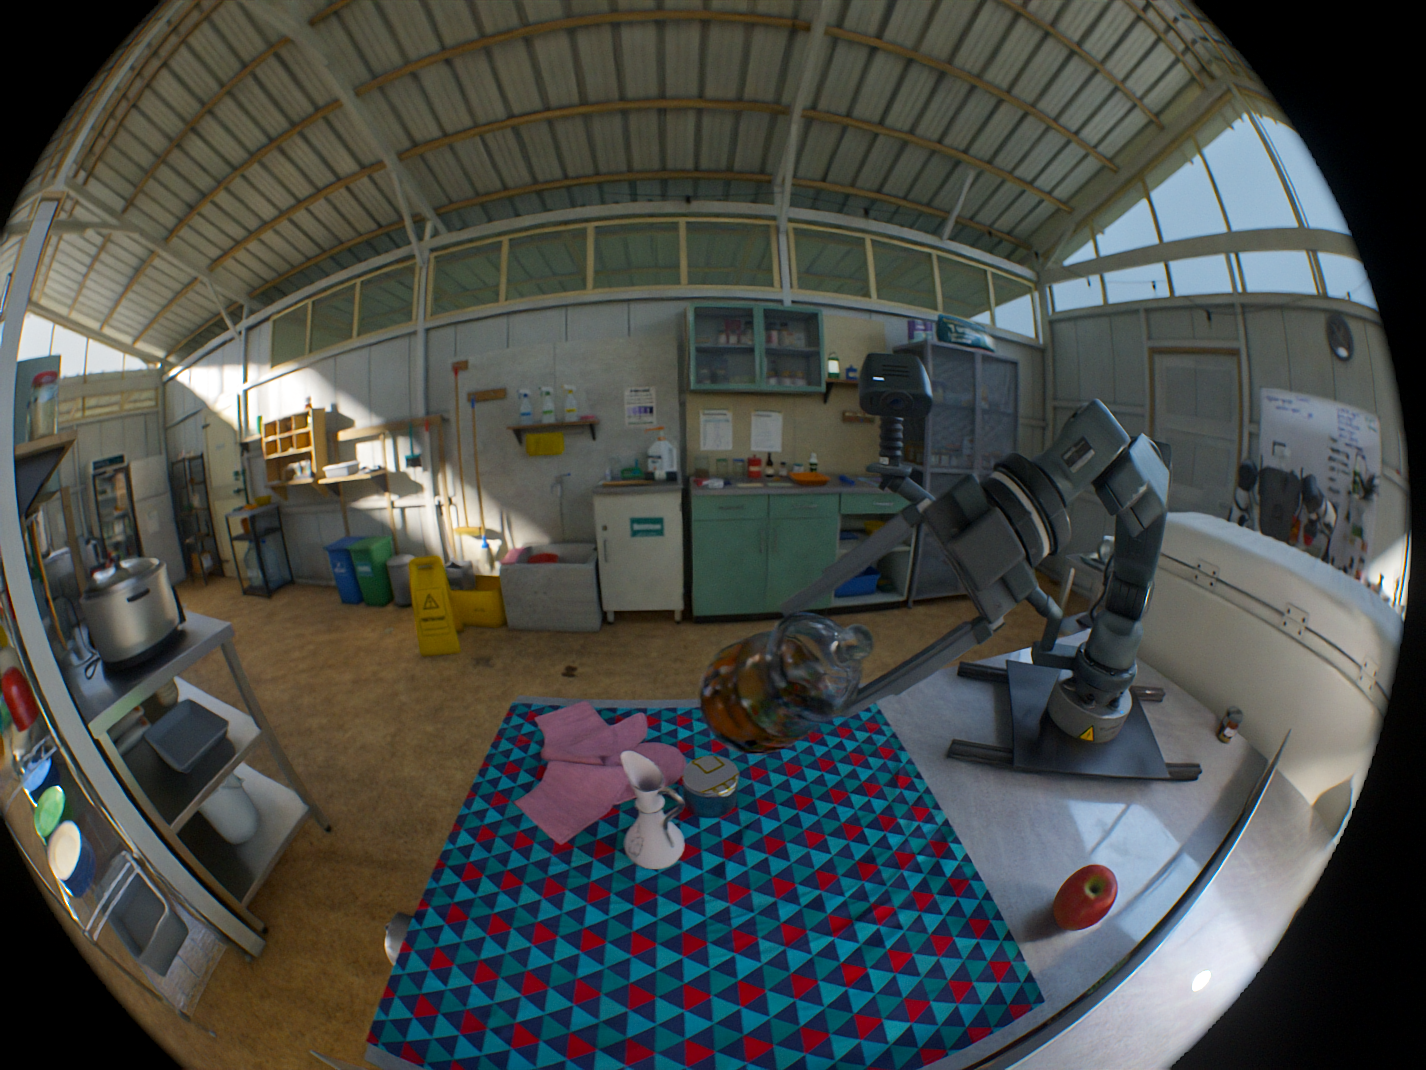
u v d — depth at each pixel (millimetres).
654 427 2906
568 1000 175
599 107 1748
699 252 3405
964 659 2034
